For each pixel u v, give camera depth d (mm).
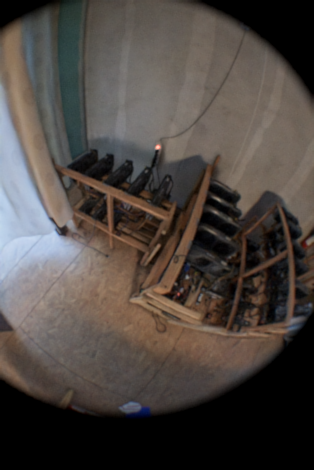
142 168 1607
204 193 647
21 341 541
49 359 502
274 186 794
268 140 636
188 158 1215
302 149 414
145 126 1229
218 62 486
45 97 754
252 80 424
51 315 801
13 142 463
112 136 1512
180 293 560
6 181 564
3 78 249
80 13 364
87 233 1379
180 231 813
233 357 452
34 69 545
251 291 692
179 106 929
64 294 951
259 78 371
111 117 1338
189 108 896
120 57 796
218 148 979
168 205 799
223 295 485
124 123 1318
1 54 149
